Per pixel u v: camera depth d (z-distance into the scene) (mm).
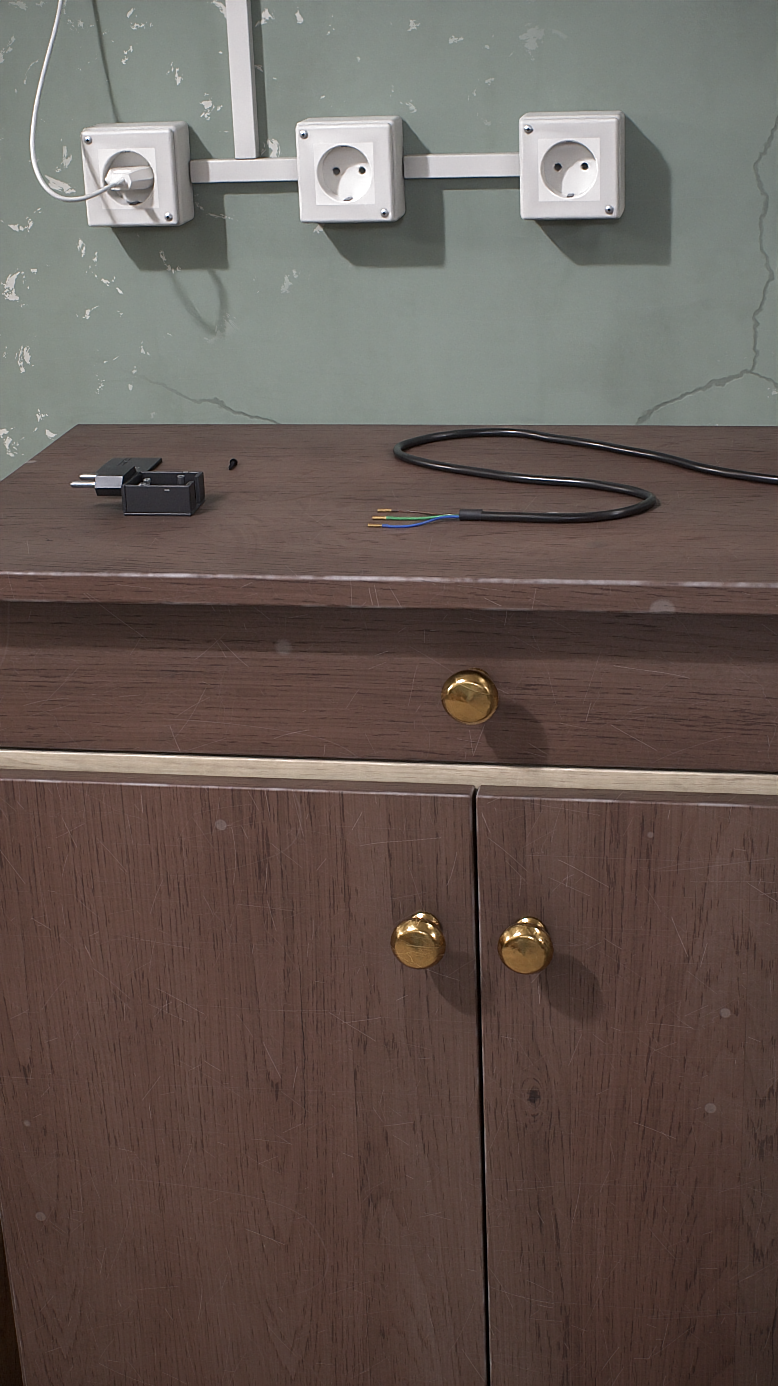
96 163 1450
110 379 1556
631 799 1197
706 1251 1300
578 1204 1304
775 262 1437
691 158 1422
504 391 1506
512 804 1209
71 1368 1430
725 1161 1273
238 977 1287
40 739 1272
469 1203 1319
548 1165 1297
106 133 1442
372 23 1426
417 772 1235
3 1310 1567
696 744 1196
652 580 1136
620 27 1398
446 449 1438
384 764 1237
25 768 1281
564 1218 1310
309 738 1239
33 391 1571
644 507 1264
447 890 1238
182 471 1326
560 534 1227
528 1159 1298
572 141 1395
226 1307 1385
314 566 1185
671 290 1458
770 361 1464
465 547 1209
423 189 1462
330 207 1433
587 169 1410
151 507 1300
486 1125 1294
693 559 1169
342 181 1442
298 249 1494
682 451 1407
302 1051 1298
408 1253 1342
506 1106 1287
